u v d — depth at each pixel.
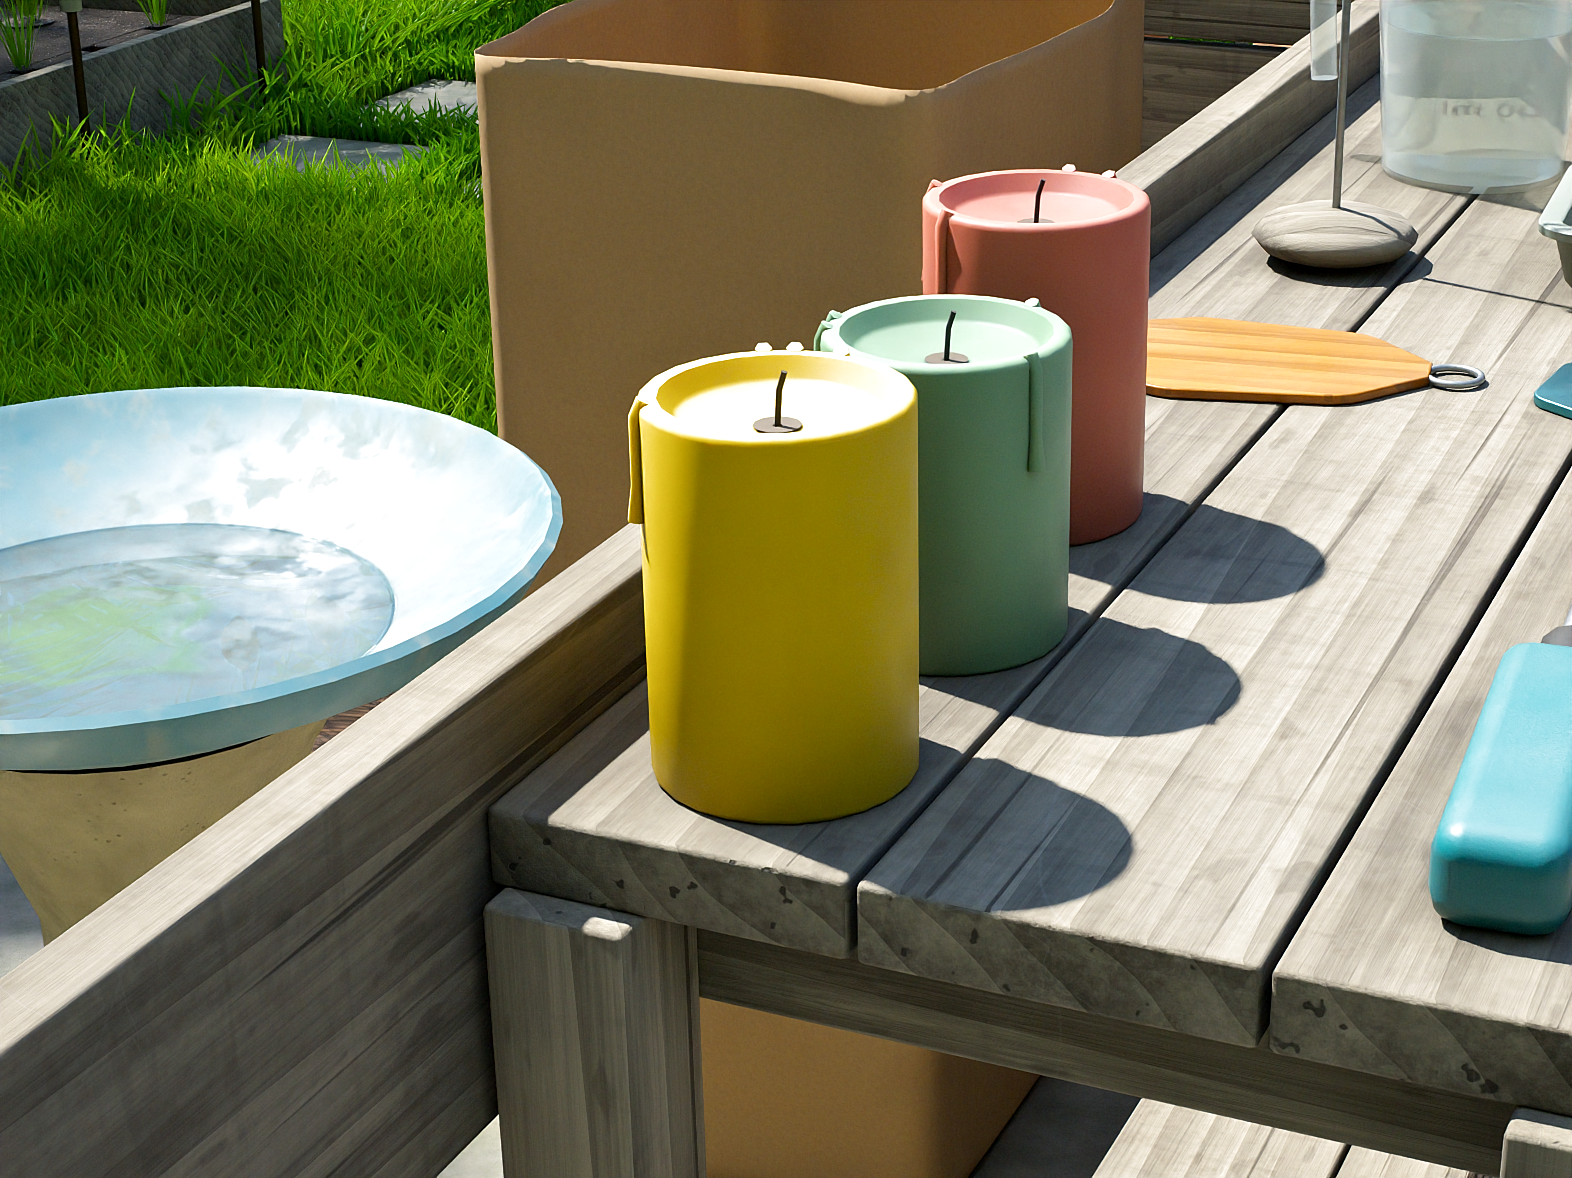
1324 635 0.777
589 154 1.729
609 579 0.747
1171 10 2.215
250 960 0.609
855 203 1.658
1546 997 0.599
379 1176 0.674
